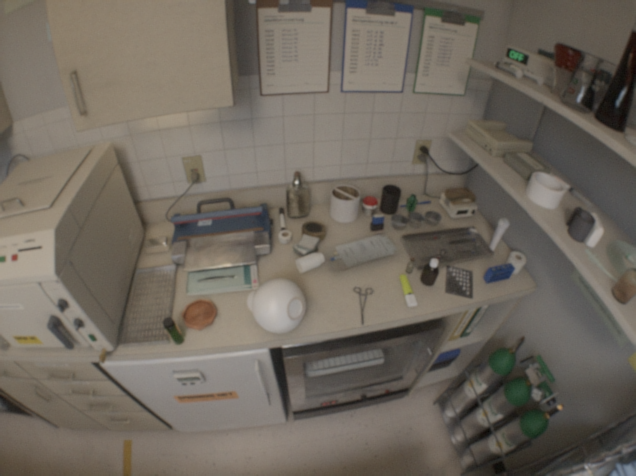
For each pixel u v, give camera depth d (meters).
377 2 0.827
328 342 1.062
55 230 0.568
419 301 0.972
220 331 0.869
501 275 1.019
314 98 1.039
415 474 1.275
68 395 0.928
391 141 1.214
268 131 1.087
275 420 1.384
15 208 0.602
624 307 0.472
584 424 0.773
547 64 0.669
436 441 1.398
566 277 0.902
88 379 0.859
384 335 1.087
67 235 0.616
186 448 1.323
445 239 1.190
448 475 1.258
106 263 0.804
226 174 1.164
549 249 0.973
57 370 0.797
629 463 0.312
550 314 0.980
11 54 0.635
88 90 0.574
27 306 0.588
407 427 1.463
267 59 0.907
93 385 0.891
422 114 1.156
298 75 0.963
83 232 0.693
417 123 1.180
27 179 0.707
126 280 0.925
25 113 0.787
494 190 1.241
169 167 1.088
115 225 0.889
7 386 0.840
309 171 1.234
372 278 1.039
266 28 0.840
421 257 1.115
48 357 0.735
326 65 0.958
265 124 1.067
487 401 1.130
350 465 1.319
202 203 1.040
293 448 1.376
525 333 1.114
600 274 0.540
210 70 0.628
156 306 0.915
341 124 1.126
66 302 0.602
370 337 1.080
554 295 0.960
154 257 1.070
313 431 1.447
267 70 0.931
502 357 1.057
